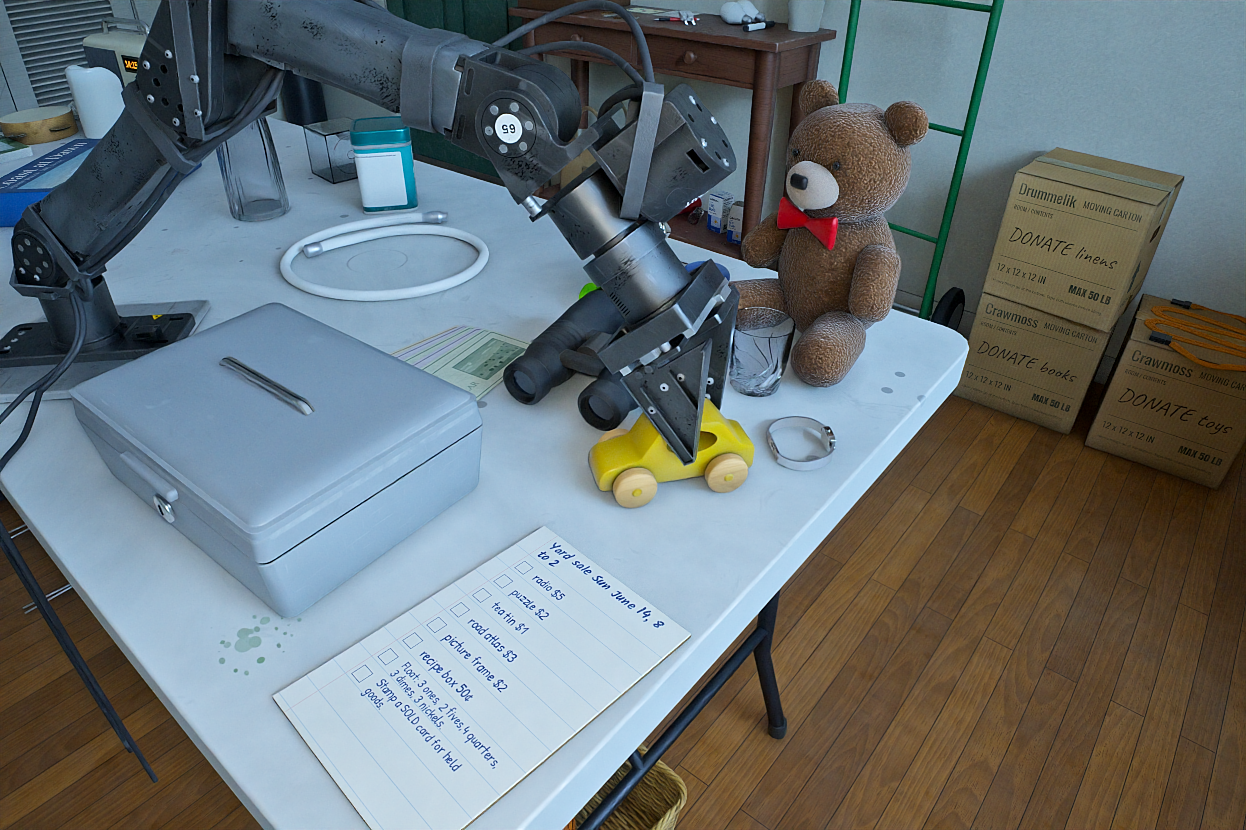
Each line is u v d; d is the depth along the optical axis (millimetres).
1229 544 1609
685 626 494
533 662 465
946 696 1305
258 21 498
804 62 2181
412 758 412
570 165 2751
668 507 587
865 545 1608
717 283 567
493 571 526
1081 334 1805
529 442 652
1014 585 1516
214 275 920
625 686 452
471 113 496
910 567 1556
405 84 494
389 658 466
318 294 869
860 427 675
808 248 727
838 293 724
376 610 501
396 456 510
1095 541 1618
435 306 855
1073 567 1556
